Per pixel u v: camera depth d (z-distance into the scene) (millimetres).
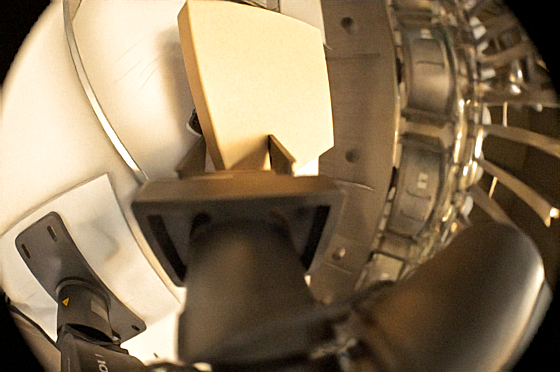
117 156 108
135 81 99
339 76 700
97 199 91
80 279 65
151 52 97
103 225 97
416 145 593
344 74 679
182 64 128
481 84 568
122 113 100
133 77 95
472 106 621
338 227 1045
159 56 106
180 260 92
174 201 57
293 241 84
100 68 64
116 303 97
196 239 68
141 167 131
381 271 892
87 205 82
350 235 1001
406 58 416
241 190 67
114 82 82
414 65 415
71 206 68
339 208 79
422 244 667
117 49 68
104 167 99
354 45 572
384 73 553
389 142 673
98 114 62
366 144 756
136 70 94
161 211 58
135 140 119
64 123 53
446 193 976
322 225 87
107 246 101
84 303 52
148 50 94
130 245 122
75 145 69
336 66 684
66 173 66
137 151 124
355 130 767
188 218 78
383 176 750
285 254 62
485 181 2185
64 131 55
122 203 120
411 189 627
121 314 99
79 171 78
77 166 75
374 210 841
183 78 136
